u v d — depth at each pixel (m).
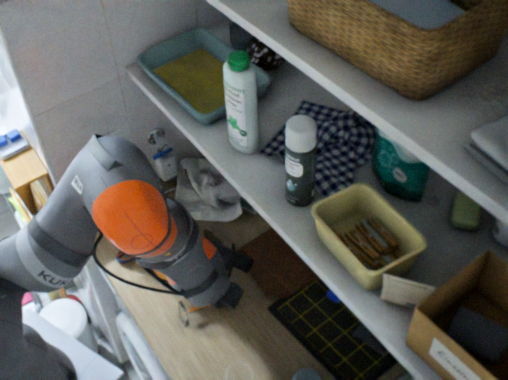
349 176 1.249
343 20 0.955
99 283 2.142
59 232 1.131
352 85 0.964
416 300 0.983
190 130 1.450
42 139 1.683
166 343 1.564
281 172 1.308
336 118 1.356
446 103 0.900
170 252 1.202
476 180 0.790
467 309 0.956
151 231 1.051
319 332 1.508
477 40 0.882
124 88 1.720
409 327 0.958
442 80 0.897
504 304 0.983
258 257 1.658
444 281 1.057
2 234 3.117
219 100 1.502
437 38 0.822
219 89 1.532
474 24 0.849
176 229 1.144
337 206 1.160
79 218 1.147
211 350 1.529
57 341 1.598
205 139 1.420
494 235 1.088
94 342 2.488
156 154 1.807
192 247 1.238
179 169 1.960
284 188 1.275
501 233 1.065
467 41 0.867
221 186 1.823
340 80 0.978
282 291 1.589
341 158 1.293
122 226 1.040
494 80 0.917
